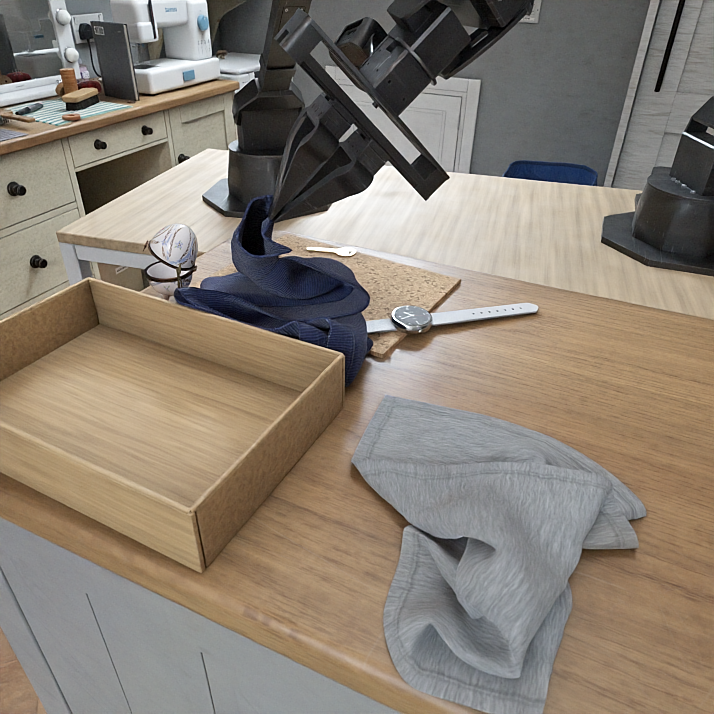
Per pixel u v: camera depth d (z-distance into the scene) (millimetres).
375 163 422
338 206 943
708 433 413
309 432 386
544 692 260
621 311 556
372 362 478
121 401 425
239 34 2737
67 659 475
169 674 395
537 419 423
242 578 311
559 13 2172
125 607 367
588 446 400
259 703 356
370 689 278
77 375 450
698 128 804
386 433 405
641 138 1494
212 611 308
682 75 1401
